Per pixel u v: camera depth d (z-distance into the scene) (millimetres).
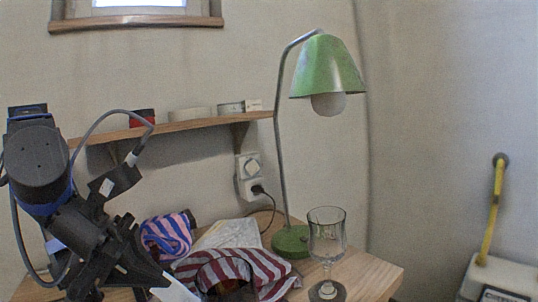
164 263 434
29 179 110
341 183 974
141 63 493
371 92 1018
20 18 284
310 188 861
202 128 605
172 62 541
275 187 763
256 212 691
